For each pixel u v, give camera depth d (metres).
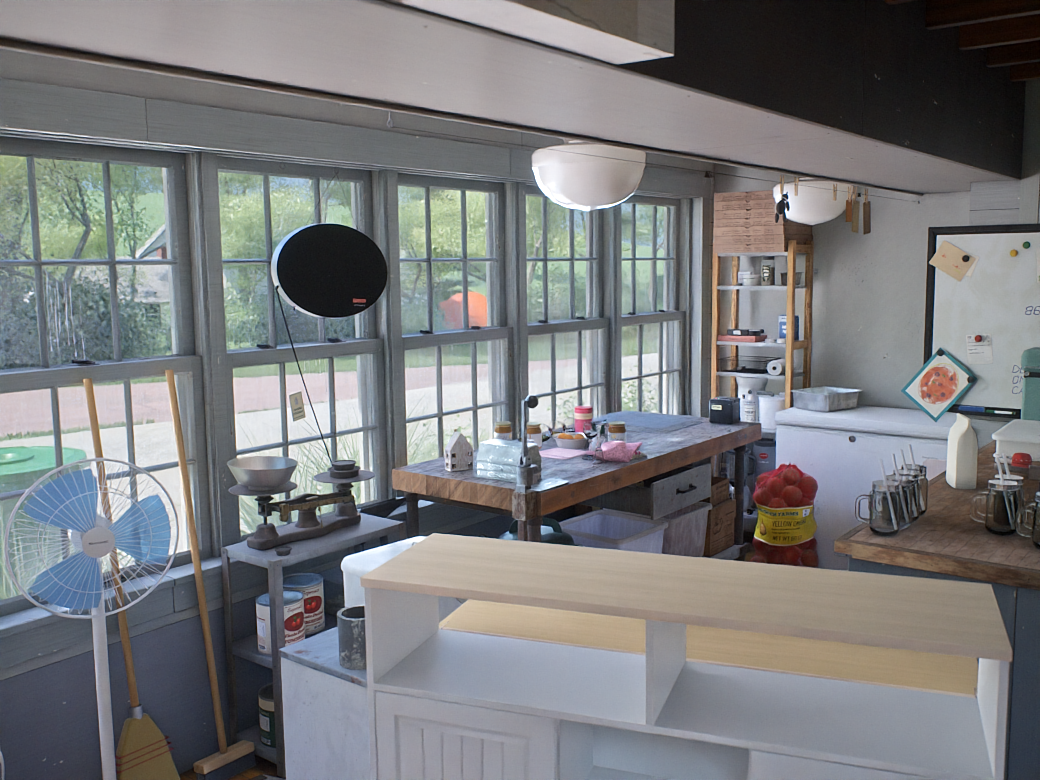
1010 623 2.501
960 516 2.961
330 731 2.693
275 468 3.390
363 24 1.444
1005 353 4.546
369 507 3.804
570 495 3.670
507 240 4.658
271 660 3.215
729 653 2.173
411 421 4.179
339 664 2.677
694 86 1.991
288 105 3.459
